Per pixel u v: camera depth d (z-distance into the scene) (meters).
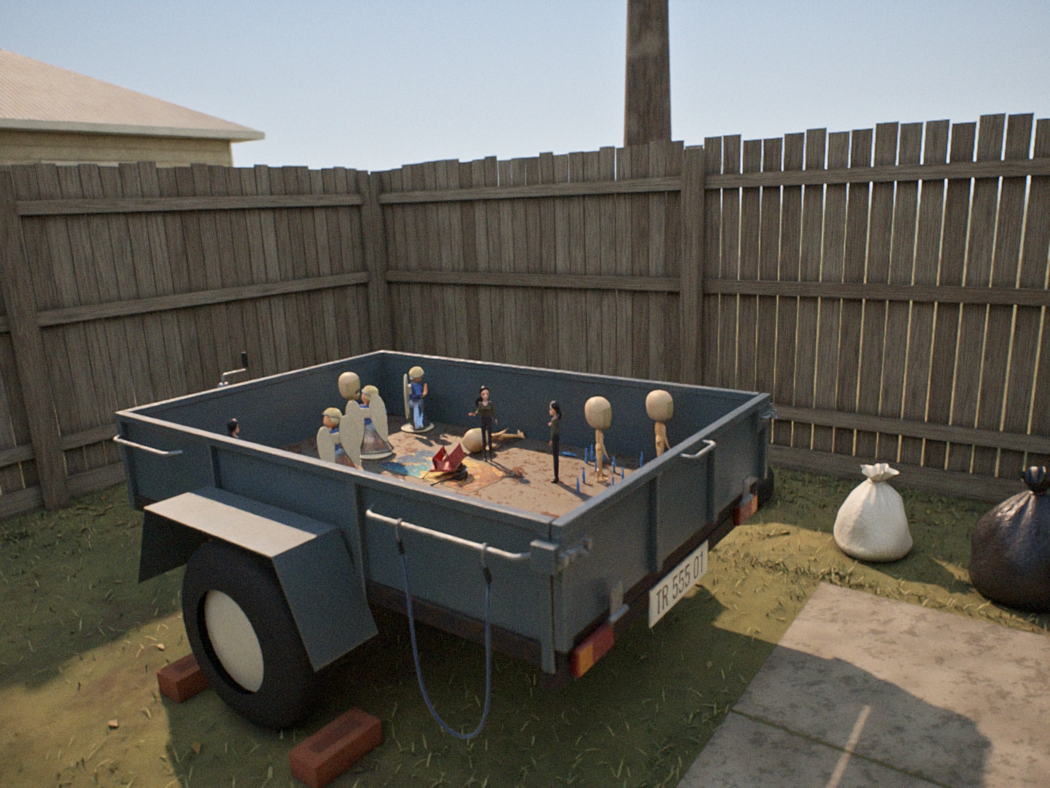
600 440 2.610
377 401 2.968
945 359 3.605
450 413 3.435
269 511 2.148
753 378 4.181
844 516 3.123
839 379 3.913
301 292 5.188
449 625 1.859
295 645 1.994
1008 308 3.410
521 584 1.710
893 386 3.767
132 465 2.691
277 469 2.175
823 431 4.017
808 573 2.992
